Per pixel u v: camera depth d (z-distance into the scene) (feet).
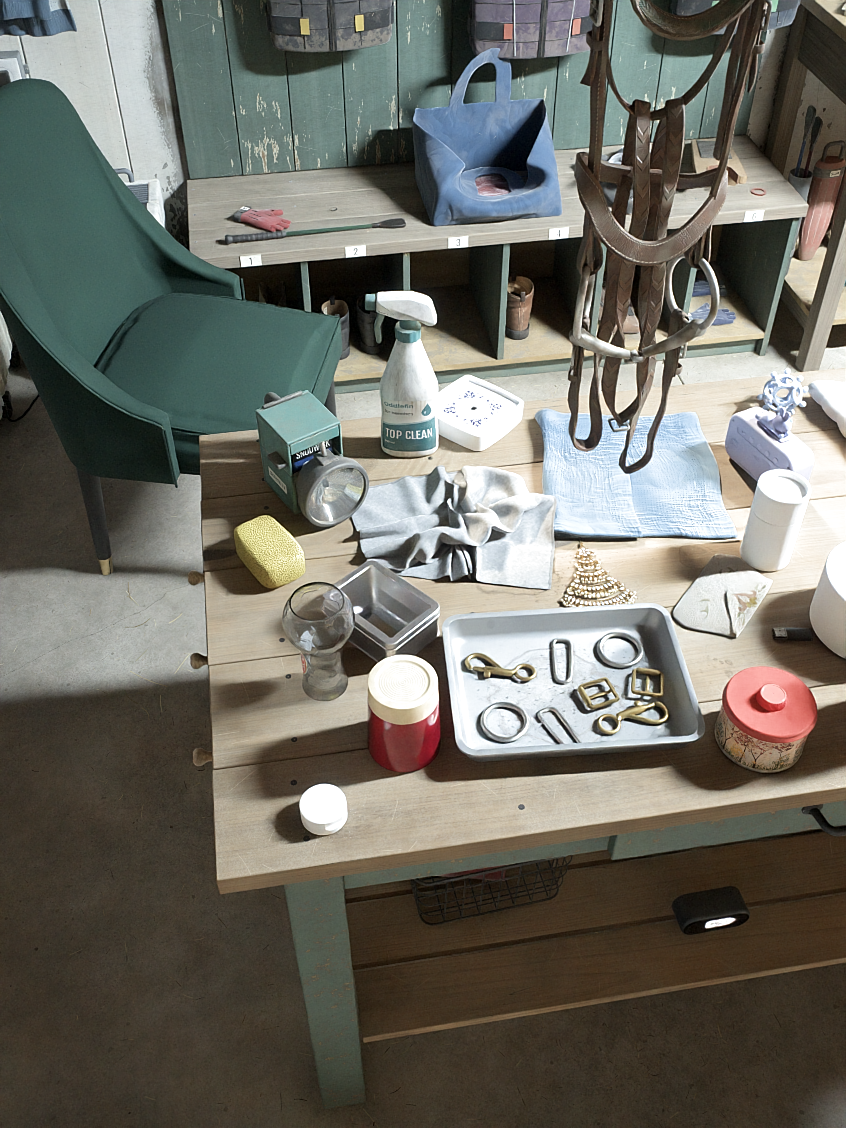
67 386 7.056
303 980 4.739
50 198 7.363
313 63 9.298
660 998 6.184
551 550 4.919
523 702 4.324
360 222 9.265
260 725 4.272
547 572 4.833
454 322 10.523
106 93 9.257
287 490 5.055
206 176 9.820
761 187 9.653
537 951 5.572
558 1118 5.743
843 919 5.681
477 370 10.230
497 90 9.389
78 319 7.650
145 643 8.054
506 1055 5.970
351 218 9.315
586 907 5.738
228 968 6.324
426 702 3.892
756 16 2.756
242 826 3.959
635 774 4.102
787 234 9.694
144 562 8.642
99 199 7.799
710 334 10.350
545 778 4.093
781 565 4.817
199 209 9.447
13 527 8.934
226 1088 5.860
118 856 6.833
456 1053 5.980
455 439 5.451
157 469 7.436
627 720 4.260
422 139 9.137
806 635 4.545
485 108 9.483
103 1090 5.857
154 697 7.704
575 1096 5.819
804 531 5.015
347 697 4.365
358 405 10.043
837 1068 5.910
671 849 4.394
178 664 7.912
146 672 7.862
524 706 4.311
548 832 3.942
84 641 8.072
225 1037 6.049
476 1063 5.942
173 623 8.189
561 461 5.312
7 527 8.934
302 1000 6.190
